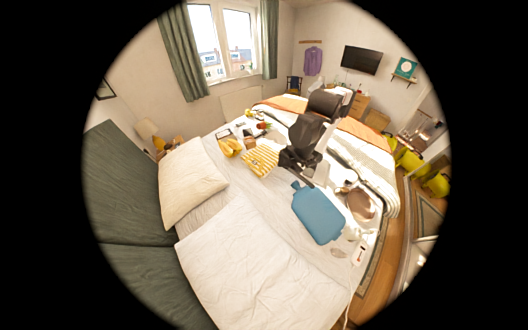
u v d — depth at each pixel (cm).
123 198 23.0
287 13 99.2
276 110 98.4
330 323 14.4
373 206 40.4
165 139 120.0
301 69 201.6
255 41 122.3
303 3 76.1
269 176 59.6
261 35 108.1
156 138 79.7
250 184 56.9
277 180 57.7
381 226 72.1
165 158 59.7
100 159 17.6
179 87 96.8
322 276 22.7
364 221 36.8
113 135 28.5
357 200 45.6
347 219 41.0
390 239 61.3
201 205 49.5
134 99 63.1
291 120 87.2
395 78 83.6
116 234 13.6
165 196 40.9
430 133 226.3
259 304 16.6
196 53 74.0
